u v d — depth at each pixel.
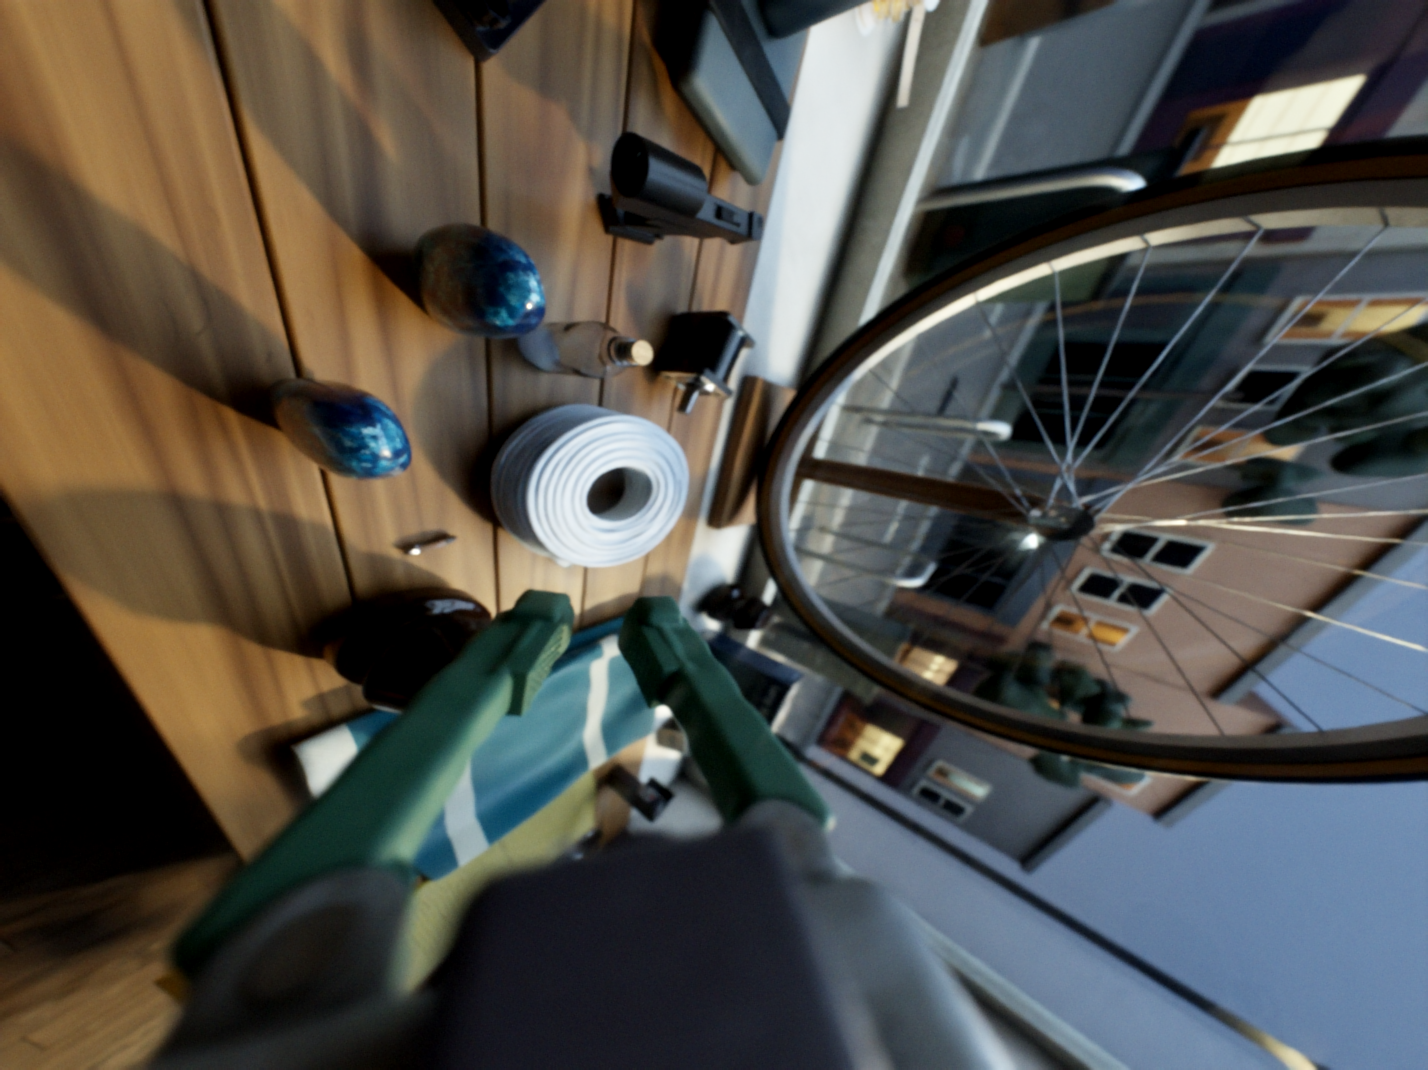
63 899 0.584
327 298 0.181
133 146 0.132
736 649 0.644
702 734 0.094
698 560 0.566
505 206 0.216
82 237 0.133
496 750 0.388
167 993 0.760
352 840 0.056
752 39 0.248
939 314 0.375
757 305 0.415
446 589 0.266
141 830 0.619
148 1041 0.774
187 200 0.144
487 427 0.260
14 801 0.506
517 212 0.221
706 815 0.895
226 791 0.238
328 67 0.154
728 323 0.323
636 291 0.299
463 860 0.391
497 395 0.256
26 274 0.128
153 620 0.184
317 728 0.263
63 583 0.161
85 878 0.593
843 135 0.400
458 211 0.202
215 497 0.182
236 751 0.233
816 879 0.063
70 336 0.139
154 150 0.135
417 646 0.213
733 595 0.630
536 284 0.170
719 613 0.621
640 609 0.130
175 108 0.135
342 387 0.155
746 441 0.486
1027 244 0.323
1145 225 0.288
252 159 0.151
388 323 0.200
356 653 0.225
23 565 0.436
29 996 0.604
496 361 0.247
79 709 0.514
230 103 0.145
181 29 0.130
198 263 0.151
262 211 0.158
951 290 0.362
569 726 0.464
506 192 0.213
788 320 0.471
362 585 0.245
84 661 0.499
